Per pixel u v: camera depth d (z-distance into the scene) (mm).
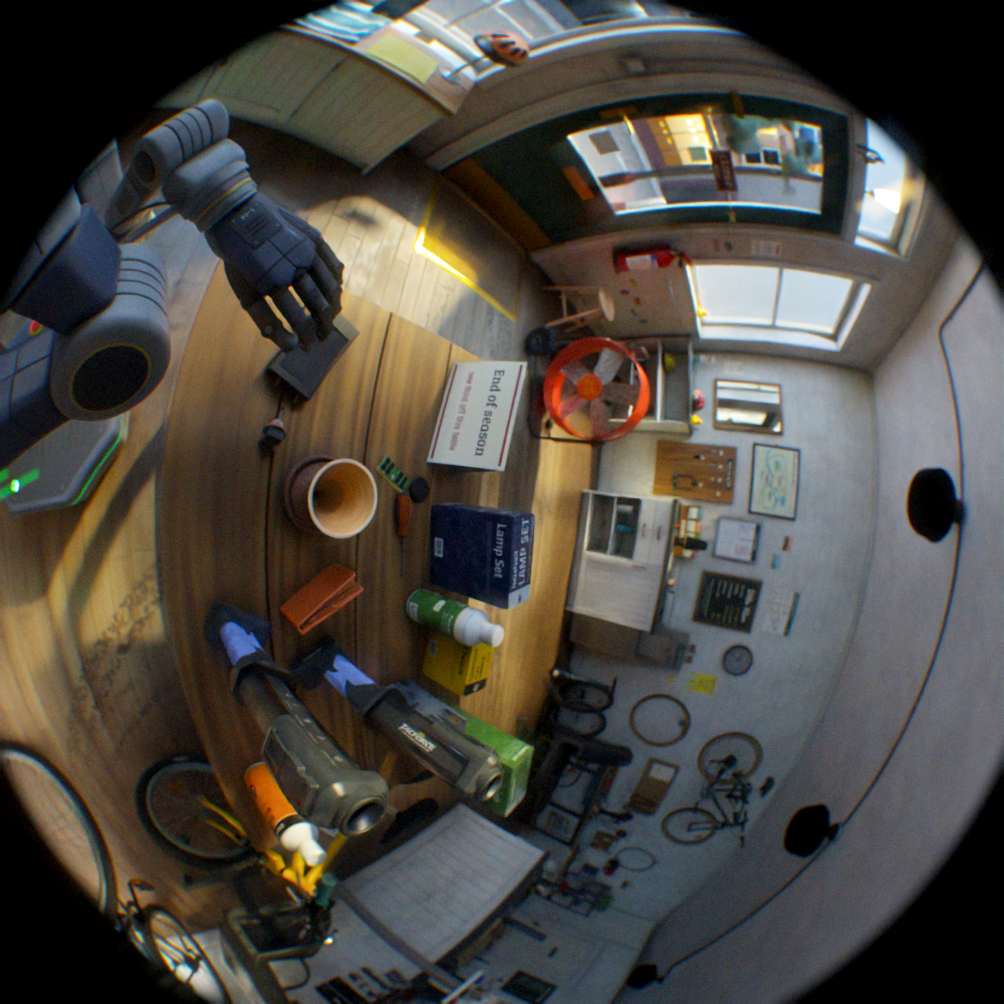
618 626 2995
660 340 2636
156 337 93
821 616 2077
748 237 1078
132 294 66
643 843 2885
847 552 1936
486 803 563
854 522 1888
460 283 1432
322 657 429
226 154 64
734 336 2233
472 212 1342
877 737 938
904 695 825
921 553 982
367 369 456
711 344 2500
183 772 623
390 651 583
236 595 345
